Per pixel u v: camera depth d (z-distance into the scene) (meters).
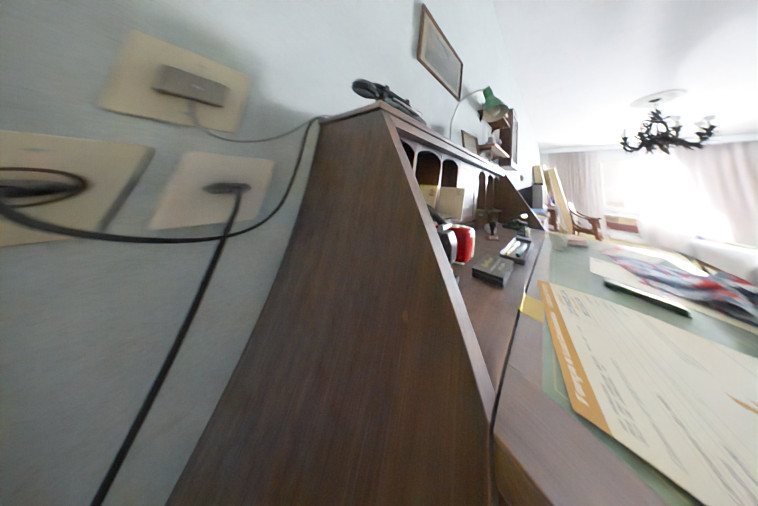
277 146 0.388
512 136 1.762
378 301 0.229
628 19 1.831
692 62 2.371
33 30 0.276
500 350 0.200
